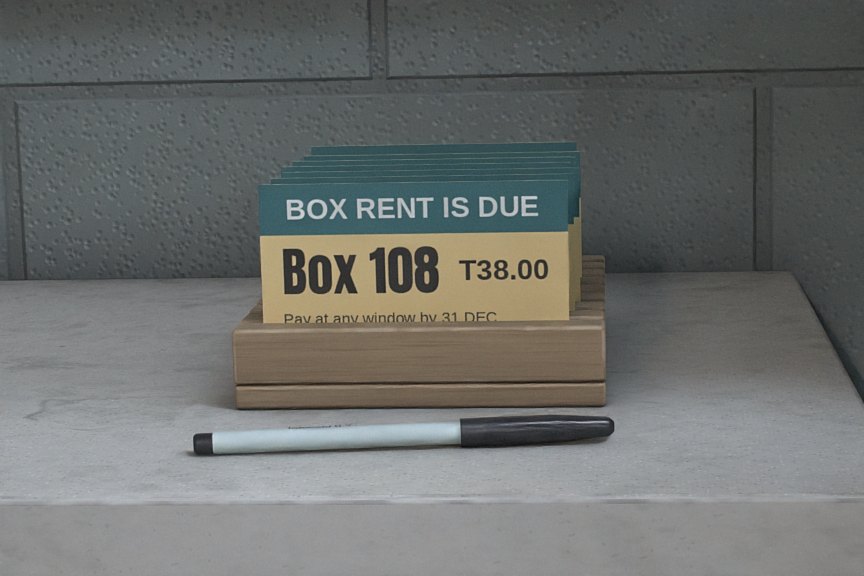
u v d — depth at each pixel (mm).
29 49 1146
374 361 829
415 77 1133
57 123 1152
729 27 1116
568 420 767
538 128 1132
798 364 895
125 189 1155
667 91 1124
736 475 722
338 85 1137
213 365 924
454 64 1130
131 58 1143
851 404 821
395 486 719
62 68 1147
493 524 701
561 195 830
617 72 1124
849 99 1117
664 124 1127
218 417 826
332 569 708
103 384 891
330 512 704
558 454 756
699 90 1122
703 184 1131
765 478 717
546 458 751
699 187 1131
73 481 736
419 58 1131
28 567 716
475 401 829
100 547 713
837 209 1127
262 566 709
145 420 824
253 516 707
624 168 1132
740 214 1132
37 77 1149
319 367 831
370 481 726
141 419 826
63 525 712
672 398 839
